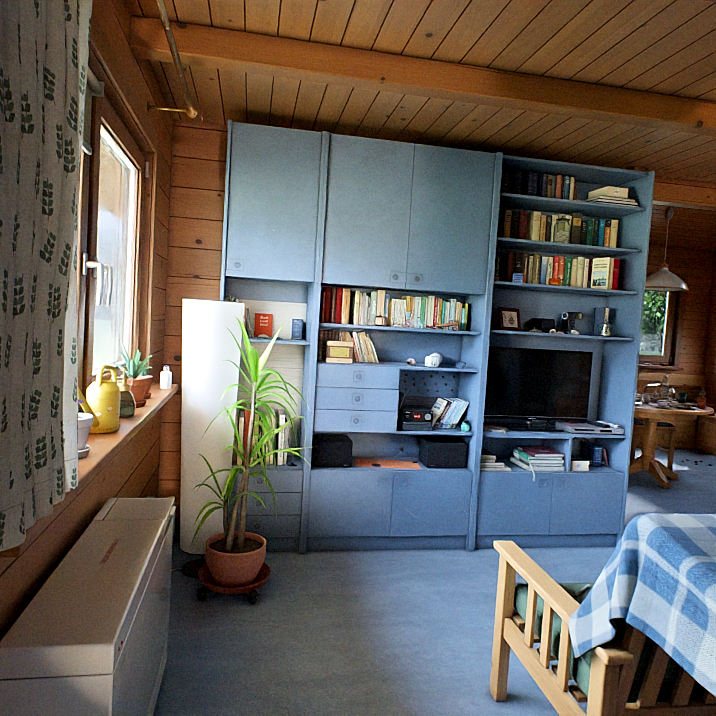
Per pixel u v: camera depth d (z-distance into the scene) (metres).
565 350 3.672
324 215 3.146
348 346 3.290
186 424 2.838
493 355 3.581
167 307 3.411
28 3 0.696
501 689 2.064
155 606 1.764
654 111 2.588
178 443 3.475
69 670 1.169
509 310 3.518
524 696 2.108
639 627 1.312
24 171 0.701
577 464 3.598
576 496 3.556
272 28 2.216
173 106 3.135
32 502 0.808
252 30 2.241
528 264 3.606
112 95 2.047
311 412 3.206
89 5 0.942
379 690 2.092
